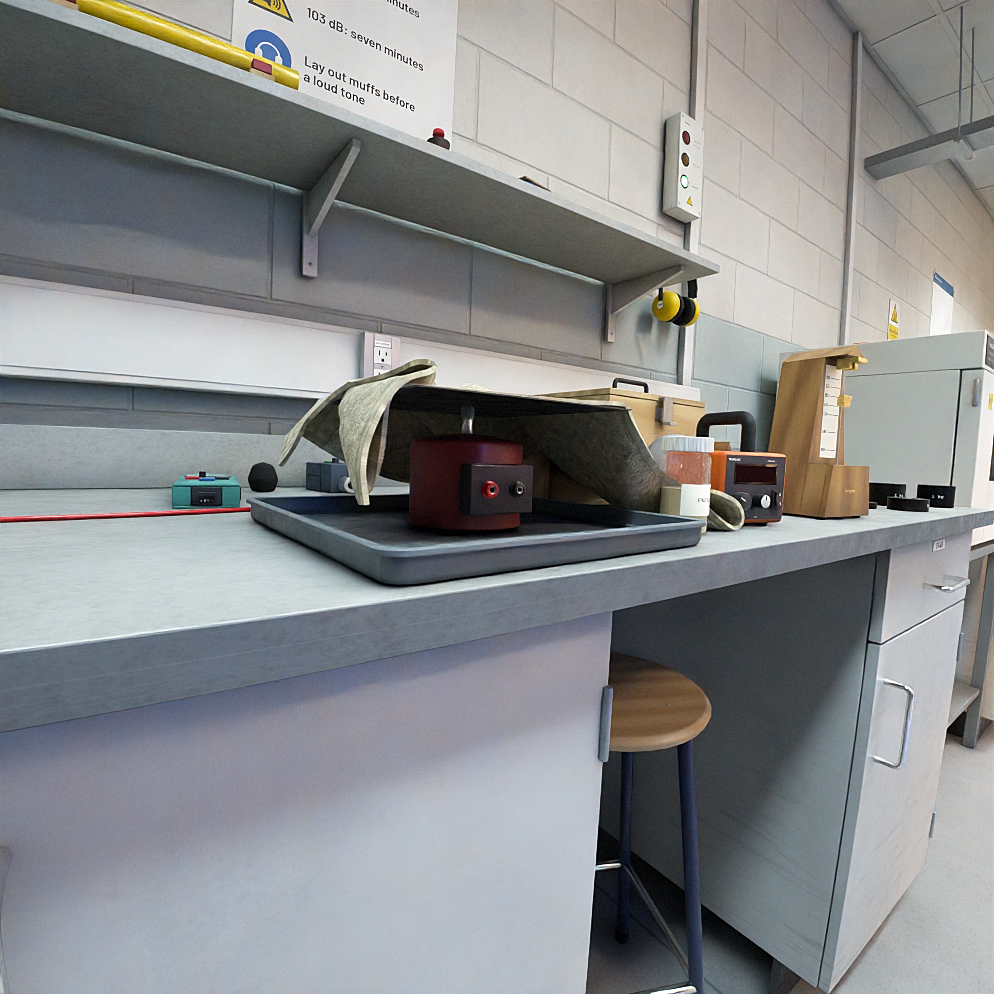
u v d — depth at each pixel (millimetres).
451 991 346
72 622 206
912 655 876
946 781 1593
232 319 826
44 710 182
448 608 279
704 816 1014
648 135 1412
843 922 819
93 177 740
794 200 1895
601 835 1350
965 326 3330
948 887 1170
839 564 816
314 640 238
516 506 436
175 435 817
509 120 1149
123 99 648
